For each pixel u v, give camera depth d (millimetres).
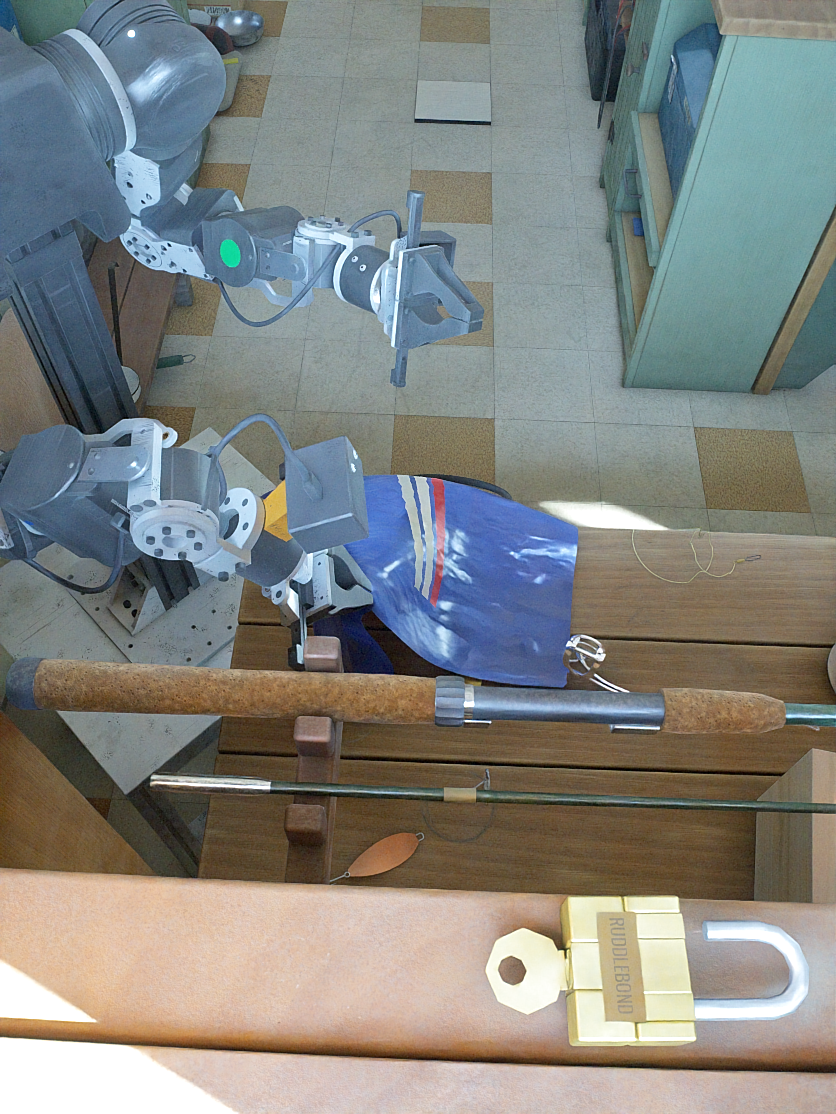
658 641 888
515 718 473
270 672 474
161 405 2104
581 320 2272
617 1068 257
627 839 779
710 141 1610
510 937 276
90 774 1640
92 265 2105
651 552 935
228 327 2240
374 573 772
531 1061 267
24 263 766
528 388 2149
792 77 1504
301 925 284
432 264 793
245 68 2850
